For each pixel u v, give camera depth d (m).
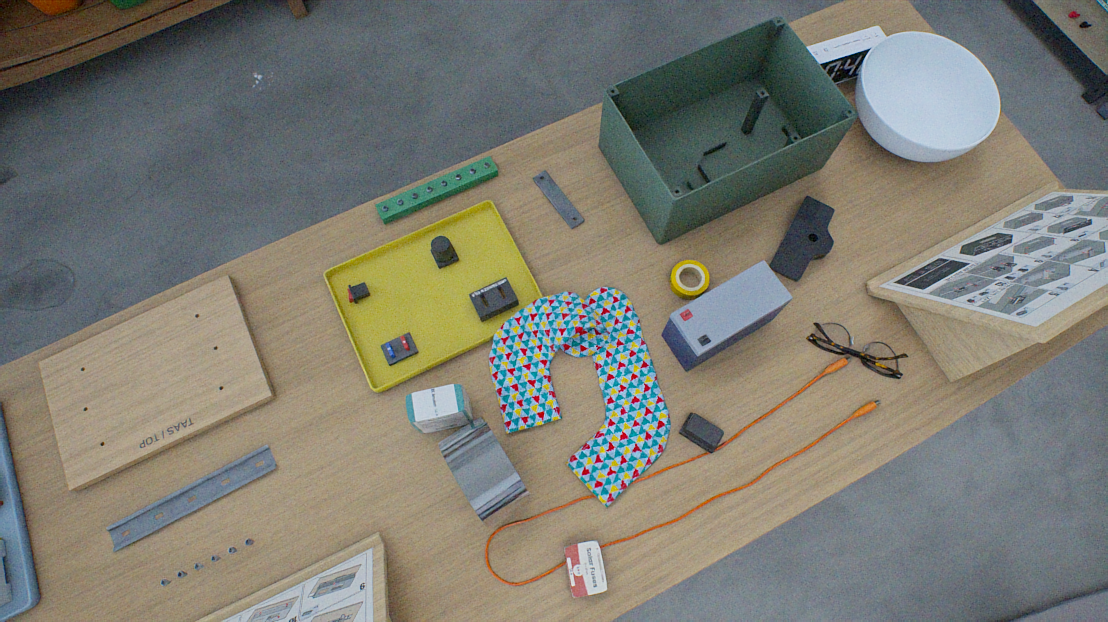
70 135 2.068
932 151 0.966
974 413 1.778
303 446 0.902
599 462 0.888
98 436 0.887
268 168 2.025
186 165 2.028
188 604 0.831
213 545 0.856
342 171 2.022
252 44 2.187
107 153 2.044
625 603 0.837
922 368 0.944
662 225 0.953
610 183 1.044
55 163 2.032
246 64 2.159
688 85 1.032
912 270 0.975
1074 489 1.707
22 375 0.931
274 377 0.934
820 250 0.971
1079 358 1.831
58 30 1.902
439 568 0.850
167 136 2.065
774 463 0.898
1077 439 1.752
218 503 0.875
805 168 1.012
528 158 1.058
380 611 0.717
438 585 0.843
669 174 1.045
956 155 0.981
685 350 0.893
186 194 1.993
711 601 1.618
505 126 2.081
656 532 0.867
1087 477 1.718
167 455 0.896
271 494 0.880
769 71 1.067
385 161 2.035
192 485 0.875
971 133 1.028
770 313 0.887
